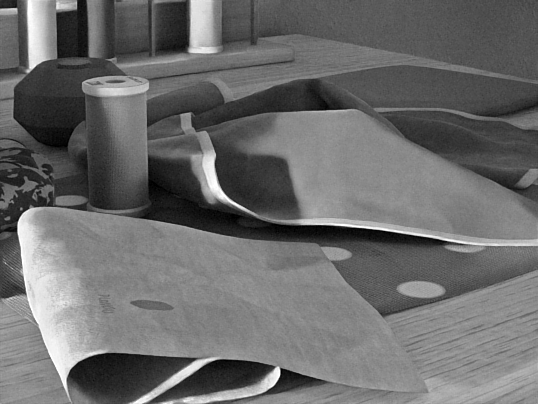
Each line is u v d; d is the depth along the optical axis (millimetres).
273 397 332
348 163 499
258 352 322
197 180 484
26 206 439
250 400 330
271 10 1020
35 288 372
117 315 334
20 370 347
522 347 367
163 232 429
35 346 364
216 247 423
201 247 417
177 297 358
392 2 1108
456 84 754
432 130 607
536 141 631
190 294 363
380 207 482
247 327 339
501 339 373
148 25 844
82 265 381
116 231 421
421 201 486
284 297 384
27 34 753
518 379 344
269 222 488
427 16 1142
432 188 493
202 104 604
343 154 503
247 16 897
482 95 719
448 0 1155
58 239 404
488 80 773
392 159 504
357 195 486
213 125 590
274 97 587
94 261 387
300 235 473
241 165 509
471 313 395
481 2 1186
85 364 346
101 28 780
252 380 337
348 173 495
